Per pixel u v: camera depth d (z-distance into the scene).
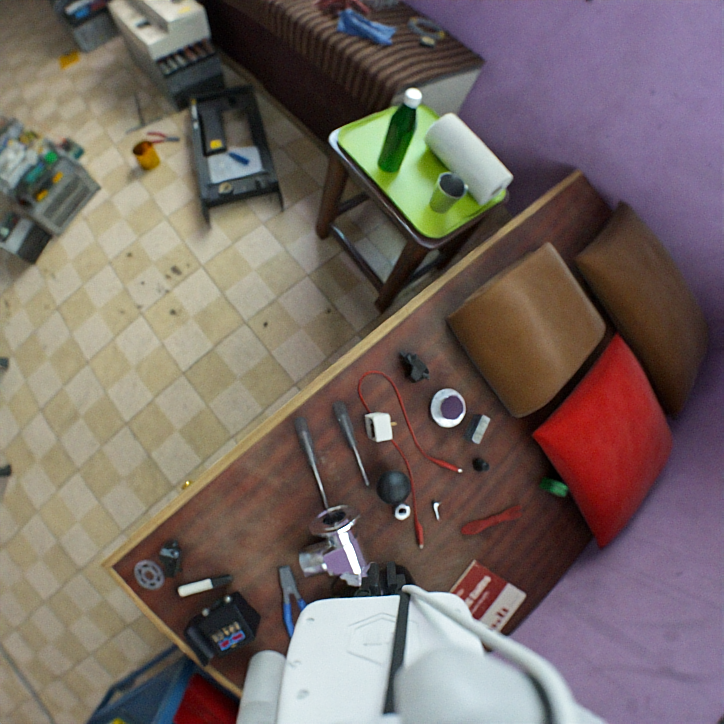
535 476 0.695
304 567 0.523
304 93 1.042
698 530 0.484
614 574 0.578
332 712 0.084
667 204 0.709
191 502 0.567
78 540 0.917
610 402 0.618
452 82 0.853
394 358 0.671
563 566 0.682
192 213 1.147
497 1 0.635
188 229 1.138
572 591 0.628
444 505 0.650
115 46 1.174
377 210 1.279
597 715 0.343
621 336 0.800
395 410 0.658
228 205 1.176
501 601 0.636
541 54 0.685
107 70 1.150
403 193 0.723
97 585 0.905
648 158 0.669
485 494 0.669
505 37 0.718
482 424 0.637
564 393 0.736
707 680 0.258
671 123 0.550
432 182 0.742
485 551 0.653
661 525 0.575
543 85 0.761
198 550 0.556
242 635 0.485
